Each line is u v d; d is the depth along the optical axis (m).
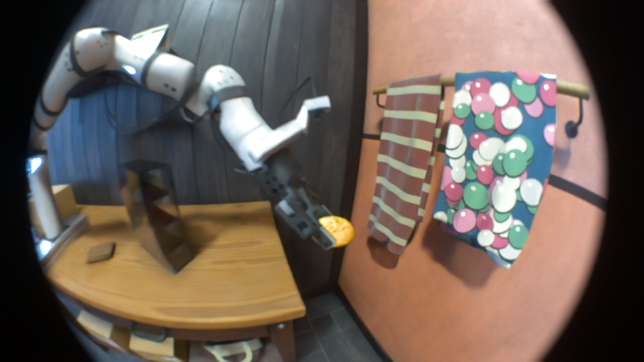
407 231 0.398
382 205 0.473
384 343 0.505
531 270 0.110
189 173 0.476
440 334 0.281
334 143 0.669
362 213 0.742
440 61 0.320
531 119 0.105
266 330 0.242
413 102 0.349
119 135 0.305
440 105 0.302
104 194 0.303
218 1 0.309
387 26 0.461
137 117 0.330
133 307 0.102
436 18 0.271
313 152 0.644
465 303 0.250
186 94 0.194
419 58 0.383
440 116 0.307
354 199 0.801
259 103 0.512
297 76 0.532
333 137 0.660
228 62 0.423
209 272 0.252
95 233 0.173
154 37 0.209
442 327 0.287
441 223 0.319
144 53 0.116
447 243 0.351
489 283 0.206
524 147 0.126
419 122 0.333
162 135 0.398
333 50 0.545
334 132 0.655
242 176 0.561
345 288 0.883
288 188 0.227
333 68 0.571
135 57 0.109
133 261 0.188
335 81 0.591
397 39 0.440
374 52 0.567
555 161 0.088
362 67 0.613
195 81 0.194
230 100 0.210
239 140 0.220
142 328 0.118
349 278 0.843
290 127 0.208
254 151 0.176
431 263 0.392
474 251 0.270
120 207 0.342
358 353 0.537
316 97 0.224
